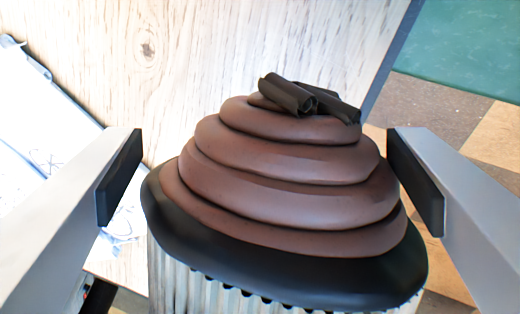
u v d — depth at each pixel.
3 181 0.409
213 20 0.251
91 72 0.308
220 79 0.273
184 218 0.103
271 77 0.114
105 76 0.306
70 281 0.083
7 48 0.307
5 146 0.381
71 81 0.321
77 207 0.087
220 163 0.108
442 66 0.556
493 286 0.069
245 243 0.096
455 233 0.082
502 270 0.066
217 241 0.096
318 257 0.094
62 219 0.081
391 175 0.111
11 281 0.065
